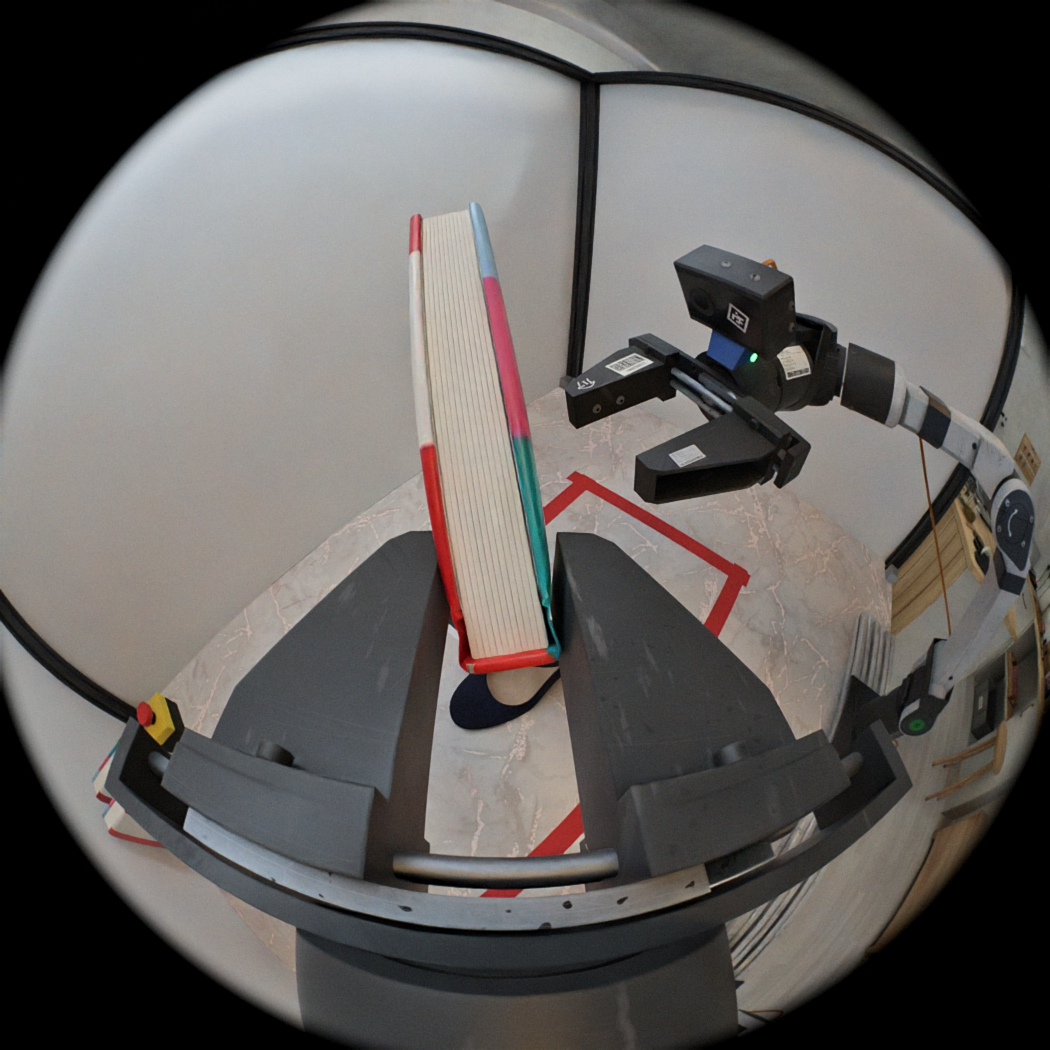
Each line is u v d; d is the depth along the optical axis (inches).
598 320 28.69
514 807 12.42
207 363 10.03
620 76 8.28
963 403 8.60
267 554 18.07
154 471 9.80
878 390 6.23
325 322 14.04
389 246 13.82
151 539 10.70
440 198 13.60
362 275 13.89
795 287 15.49
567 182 18.30
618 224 20.88
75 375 3.50
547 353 29.79
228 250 7.51
